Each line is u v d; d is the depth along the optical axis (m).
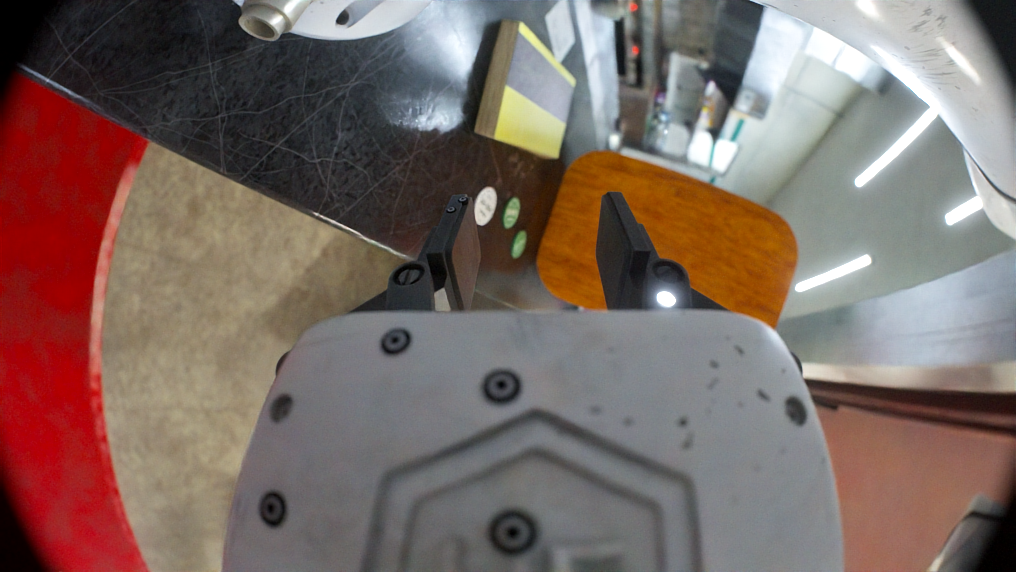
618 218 0.095
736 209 0.368
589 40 0.689
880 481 0.560
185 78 0.053
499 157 0.287
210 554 0.715
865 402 0.538
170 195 0.527
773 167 2.995
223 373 0.866
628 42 1.847
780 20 0.975
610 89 1.066
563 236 0.473
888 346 0.265
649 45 1.740
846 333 0.412
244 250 0.851
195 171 0.581
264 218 0.887
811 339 0.555
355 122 0.141
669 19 1.904
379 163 0.169
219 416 0.860
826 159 1.987
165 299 0.594
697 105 2.605
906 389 0.333
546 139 0.322
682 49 2.203
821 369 0.581
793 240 0.333
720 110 2.721
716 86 2.135
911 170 0.717
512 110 0.239
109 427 0.360
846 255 1.557
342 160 0.145
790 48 1.118
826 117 1.754
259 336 1.006
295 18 0.060
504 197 0.328
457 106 0.206
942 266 0.487
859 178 1.392
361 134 0.148
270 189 0.114
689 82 2.598
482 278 0.354
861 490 0.664
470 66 0.196
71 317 0.244
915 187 0.699
